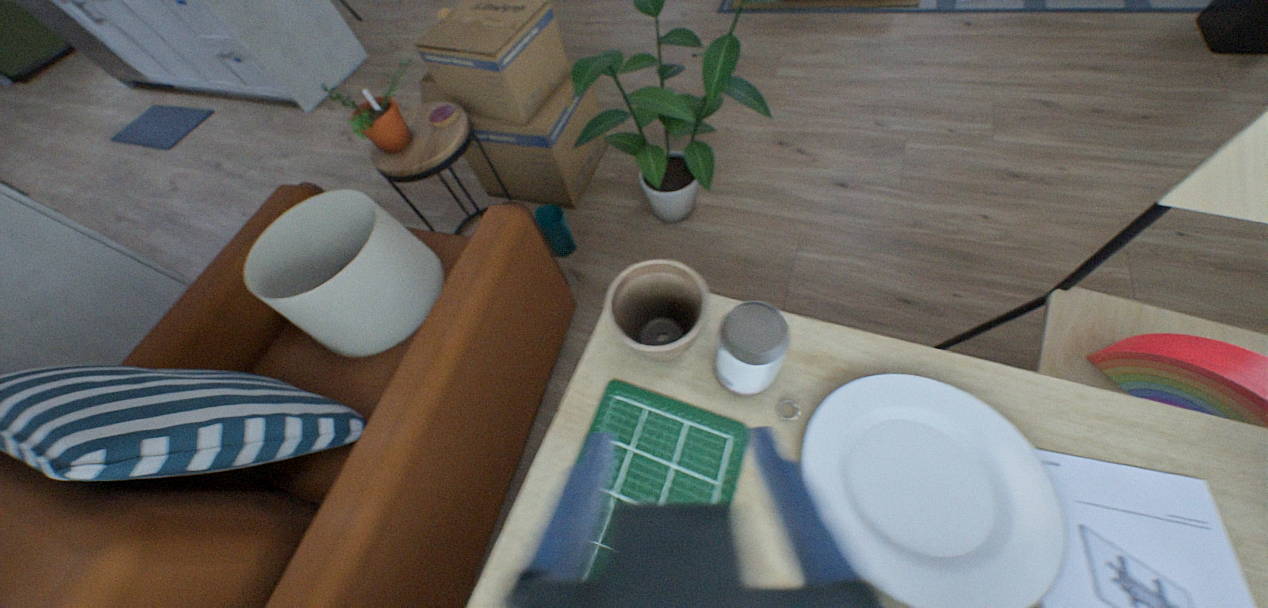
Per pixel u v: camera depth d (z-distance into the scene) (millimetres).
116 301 1331
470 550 896
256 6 2254
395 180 1253
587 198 1741
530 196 1751
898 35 1897
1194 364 558
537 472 467
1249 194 528
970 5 1900
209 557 544
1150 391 619
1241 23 1421
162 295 1428
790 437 435
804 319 499
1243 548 330
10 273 1133
